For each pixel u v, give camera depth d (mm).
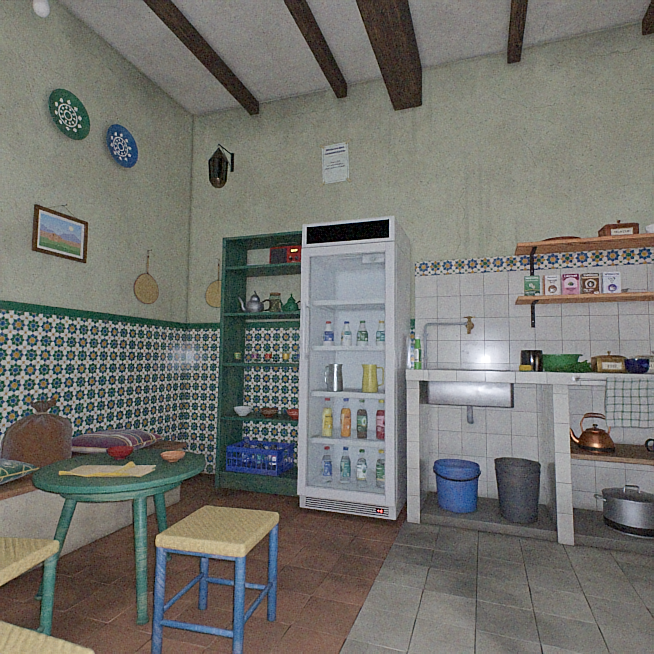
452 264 3003
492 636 1496
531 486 2389
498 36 2879
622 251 2680
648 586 1857
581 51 2852
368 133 3289
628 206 2699
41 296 2503
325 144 3399
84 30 2814
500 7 2649
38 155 2504
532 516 2394
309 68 3200
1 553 1267
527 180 2898
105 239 2926
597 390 2671
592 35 2839
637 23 2762
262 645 1431
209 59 2977
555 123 2869
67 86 2688
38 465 2108
